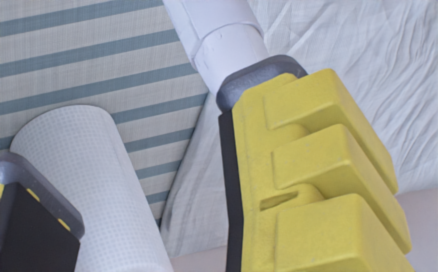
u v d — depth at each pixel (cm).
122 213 42.9
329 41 47.6
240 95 17.1
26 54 42.5
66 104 45.6
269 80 17.0
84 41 43.0
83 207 42.8
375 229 15.0
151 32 43.9
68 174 43.7
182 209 53.8
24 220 18.7
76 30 42.4
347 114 16.2
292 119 16.2
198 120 49.3
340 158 15.3
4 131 45.6
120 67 44.9
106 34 43.1
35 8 40.8
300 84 16.5
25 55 42.5
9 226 18.3
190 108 48.6
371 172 16.1
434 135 56.7
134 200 43.7
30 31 41.6
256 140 16.4
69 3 41.2
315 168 15.4
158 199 53.4
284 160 15.8
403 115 54.4
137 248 42.1
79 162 43.9
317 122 16.2
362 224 14.6
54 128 44.9
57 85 44.5
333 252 14.5
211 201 54.2
